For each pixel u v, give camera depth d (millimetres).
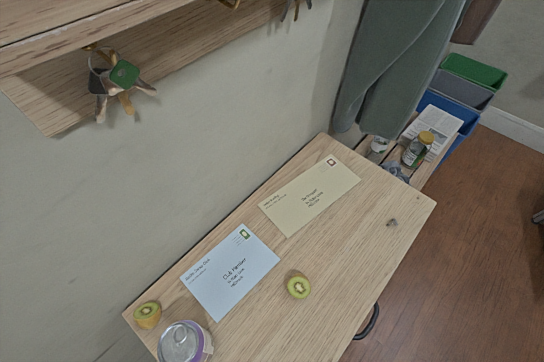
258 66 426
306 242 582
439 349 1184
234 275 536
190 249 599
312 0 434
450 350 1184
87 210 333
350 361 1149
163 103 330
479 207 1587
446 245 1451
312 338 483
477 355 1178
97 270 407
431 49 524
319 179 668
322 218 614
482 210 1577
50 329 402
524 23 1525
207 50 320
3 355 362
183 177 440
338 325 496
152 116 328
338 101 733
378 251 576
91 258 383
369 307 515
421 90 587
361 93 623
